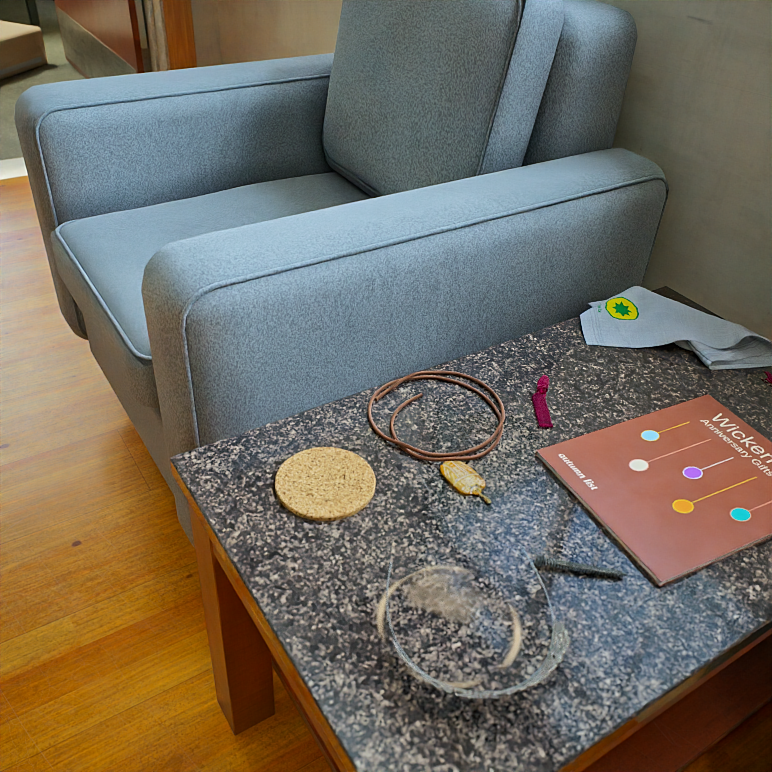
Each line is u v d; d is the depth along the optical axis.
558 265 1.068
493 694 0.576
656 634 0.647
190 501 0.760
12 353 1.671
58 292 1.426
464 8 1.060
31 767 0.973
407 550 0.705
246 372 0.867
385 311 0.938
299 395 0.933
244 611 0.883
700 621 0.660
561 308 1.126
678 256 1.249
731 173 1.128
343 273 0.877
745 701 0.957
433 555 0.702
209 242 0.848
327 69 1.444
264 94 1.381
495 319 1.062
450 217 0.950
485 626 0.644
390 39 1.193
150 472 1.402
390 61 1.206
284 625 0.635
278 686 1.078
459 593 0.670
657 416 0.873
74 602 1.171
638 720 0.601
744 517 0.752
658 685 0.609
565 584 0.684
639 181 1.098
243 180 1.443
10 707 1.034
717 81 1.104
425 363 1.033
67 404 1.544
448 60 1.091
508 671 0.612
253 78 1.374
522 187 1.020
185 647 1.120
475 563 0.697
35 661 1.090
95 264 1.154
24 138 1.237
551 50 1.057
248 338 0.843
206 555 0.823
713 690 0.967
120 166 1.301
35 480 1.371
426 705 0.585
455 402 0.885
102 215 1.286
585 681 0.608
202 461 0.785
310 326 0.882
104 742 1.003
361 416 0.856
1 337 1.717
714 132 1.131
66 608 1.162
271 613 0.643
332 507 0.735
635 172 1.102
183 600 1.184
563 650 0.600
